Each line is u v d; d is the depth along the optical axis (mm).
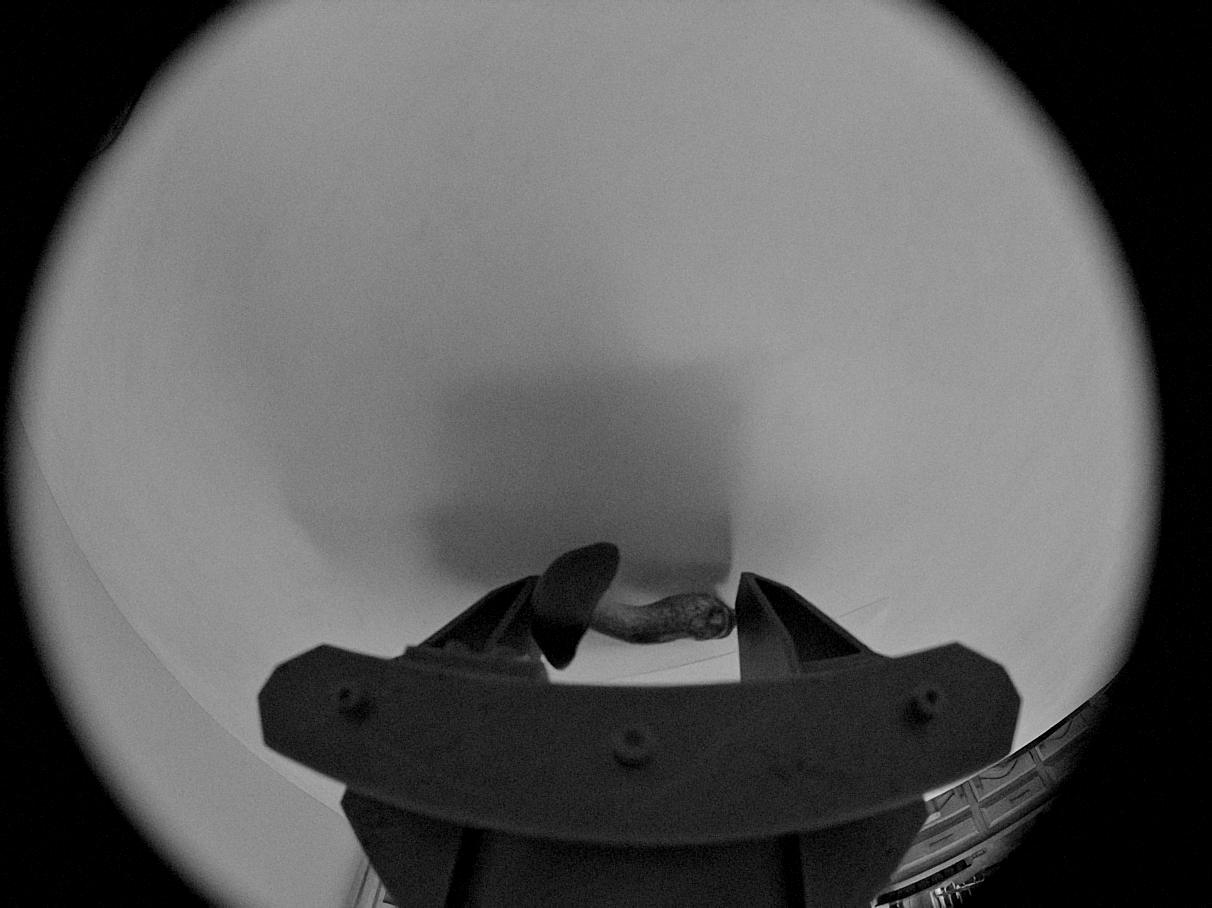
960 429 91
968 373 83
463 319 90
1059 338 71
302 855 295
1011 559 112
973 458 95
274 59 54
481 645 105
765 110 63
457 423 102
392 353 95
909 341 83
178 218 74
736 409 96
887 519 106
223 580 146
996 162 53
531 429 101
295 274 85
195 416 107
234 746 296
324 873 307
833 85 56
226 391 102
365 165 73
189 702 263
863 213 71
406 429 104
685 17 53
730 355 90
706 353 90
